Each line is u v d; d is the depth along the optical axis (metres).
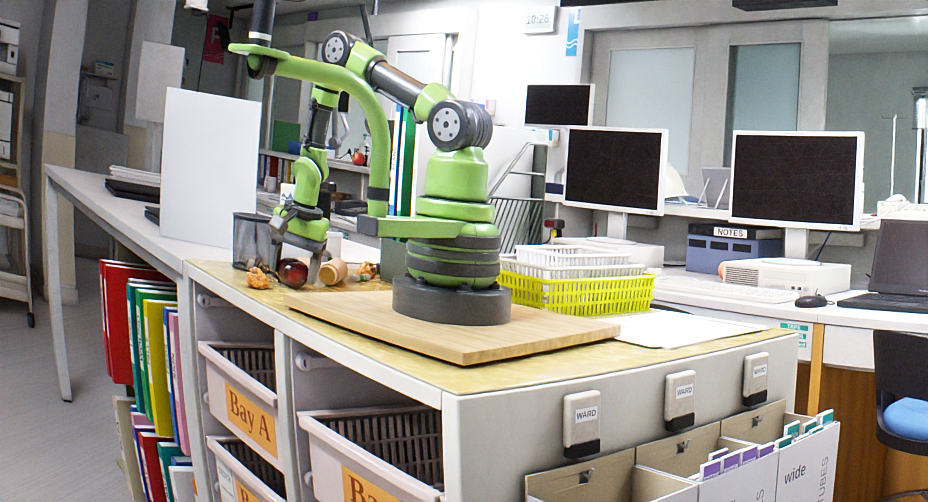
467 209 1.136
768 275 2.723
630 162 3.278
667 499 0.903
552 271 1.373
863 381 2.519
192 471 1.269
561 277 1.390
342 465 0.927
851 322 2.261
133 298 1.411
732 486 1.020
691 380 1.129
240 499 1.084
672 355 1.146
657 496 0.978
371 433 1.097
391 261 1.482
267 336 1.338
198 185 1.492
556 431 0.917
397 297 1.091
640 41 6.223
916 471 2.592
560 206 3.657
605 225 3.783
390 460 1.115
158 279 1.649
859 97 9.282
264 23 0.870
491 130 1.223
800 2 3.600
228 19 9.619
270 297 1.101
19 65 3.442
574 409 0.929
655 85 6.092
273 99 9.068
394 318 1.042
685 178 5.787
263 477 1.225
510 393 0.866
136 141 4.849
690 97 5.917
